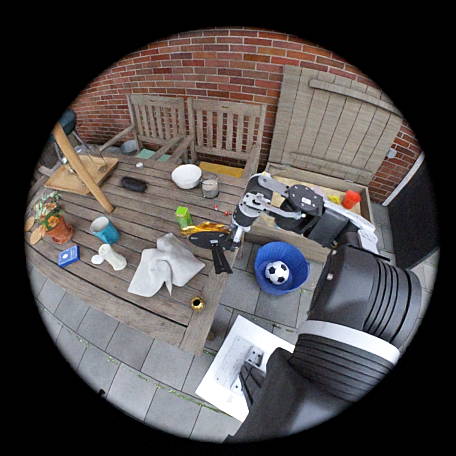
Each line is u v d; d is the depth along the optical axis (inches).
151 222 30.90
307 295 52.67
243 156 54.19
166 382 40.46
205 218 31.56
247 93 57.16
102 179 36.10
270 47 43.88
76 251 26.80
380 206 72.55
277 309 50.58
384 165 60.06
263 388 6.78
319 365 5.23
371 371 4.46
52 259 26.70
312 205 12.88
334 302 6.19
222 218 31.43
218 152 55.45
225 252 27.78
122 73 60.42
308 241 51.48
